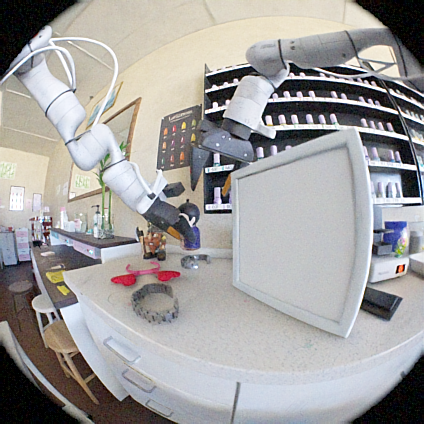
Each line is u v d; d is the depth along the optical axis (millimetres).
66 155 1409
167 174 674
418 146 205
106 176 249
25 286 472
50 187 1807
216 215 585
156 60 818
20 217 1568
